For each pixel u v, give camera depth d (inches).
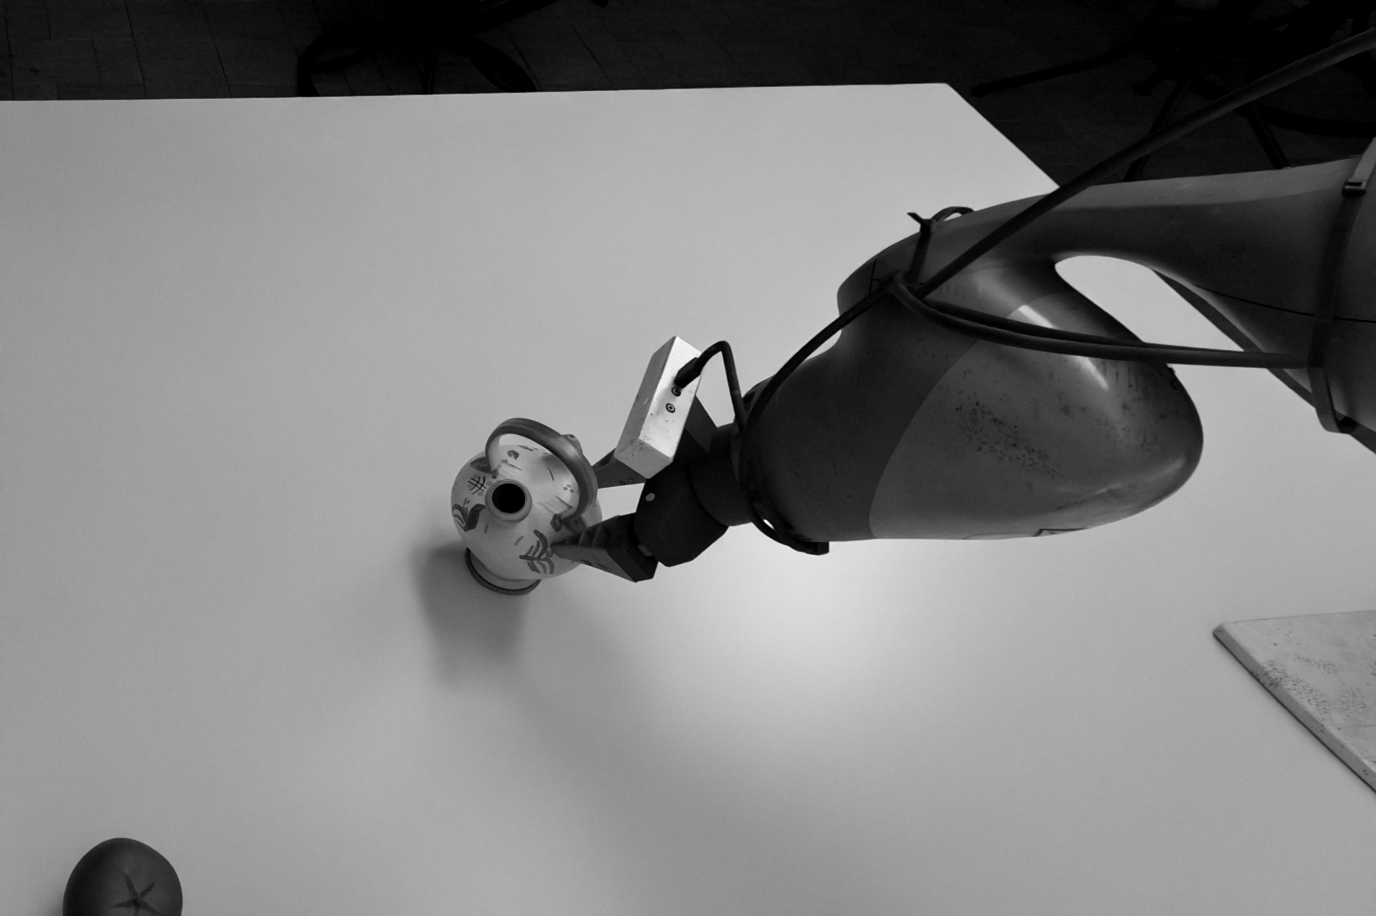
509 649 34.20
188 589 34.27
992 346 23.23
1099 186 23.67
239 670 32.64
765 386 26.13
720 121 56.31
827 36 132.24
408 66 117.20
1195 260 21.88
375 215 47.98
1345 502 42.88
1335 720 35.55
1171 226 22.05
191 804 29.85
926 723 34.19
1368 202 19.89
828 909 29.98
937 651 36.04
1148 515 41.23
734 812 31.52
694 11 132.70
